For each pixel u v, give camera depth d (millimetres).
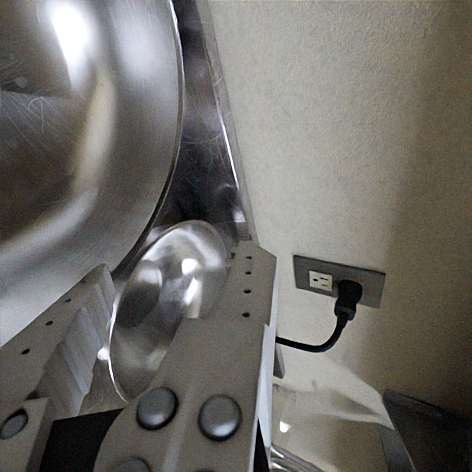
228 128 297
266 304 79
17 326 161
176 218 409
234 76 285
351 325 465
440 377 449
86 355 88
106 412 54
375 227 326
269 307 78
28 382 65
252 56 266
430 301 359
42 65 219
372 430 702
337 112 264
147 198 231
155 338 385
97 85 238
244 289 86
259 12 240
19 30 206
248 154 339
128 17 216
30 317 167
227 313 77
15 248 204
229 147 307
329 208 337
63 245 216
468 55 202
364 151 276
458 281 323
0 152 213
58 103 230
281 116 291
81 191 237
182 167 355
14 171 216
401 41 212
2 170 212
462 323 359
